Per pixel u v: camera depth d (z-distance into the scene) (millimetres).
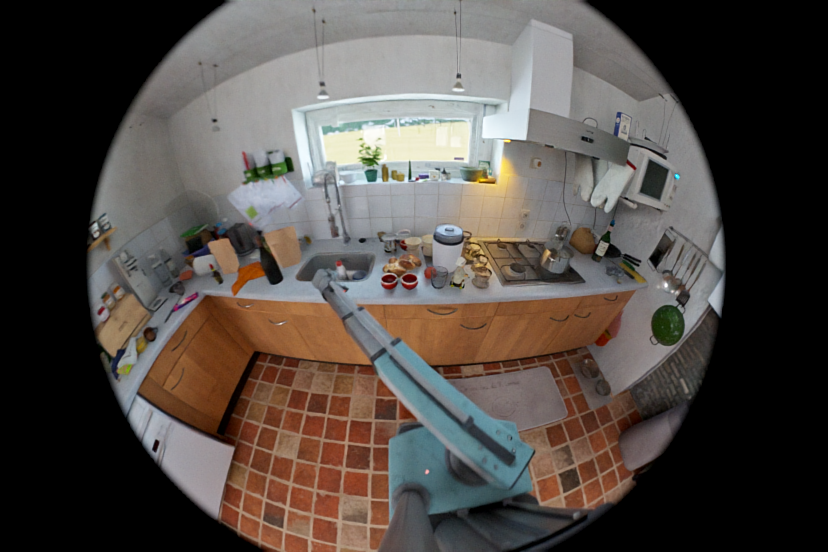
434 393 349
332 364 1496
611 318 1095
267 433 971
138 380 374
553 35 448
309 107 925
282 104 863
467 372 1422
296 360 1502
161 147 761
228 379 1047
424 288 947
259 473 725
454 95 868
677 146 455
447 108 1027
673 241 619
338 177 1224
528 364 1414
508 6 389
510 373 1366
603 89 674
